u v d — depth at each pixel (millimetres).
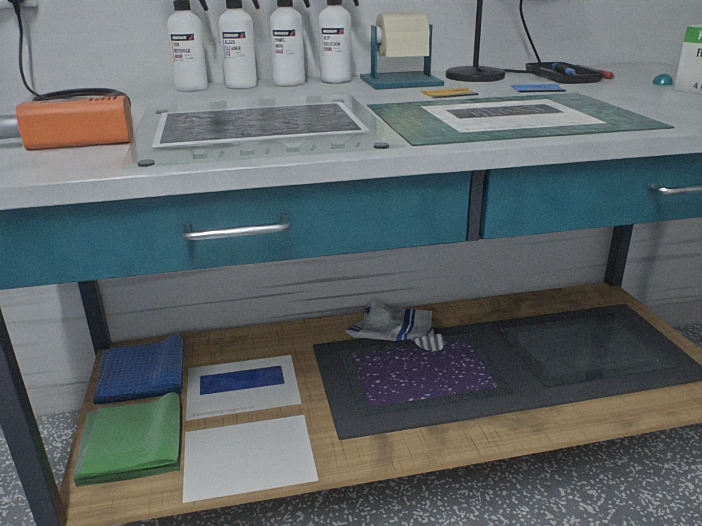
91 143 941
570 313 1722
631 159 982
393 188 918
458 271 1841
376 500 1453
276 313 1774
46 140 922
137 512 1130
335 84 1393
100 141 941
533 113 1082
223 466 1233
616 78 1421
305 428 1331
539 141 932
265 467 1229
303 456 1255
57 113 910
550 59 1612
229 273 1688
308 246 930
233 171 835
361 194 911
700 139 968
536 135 952
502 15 1536
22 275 858
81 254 862
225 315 1742
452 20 1516
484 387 1424
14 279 858
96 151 922
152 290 1663
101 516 1122
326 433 1316
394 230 949
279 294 1749
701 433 1634
